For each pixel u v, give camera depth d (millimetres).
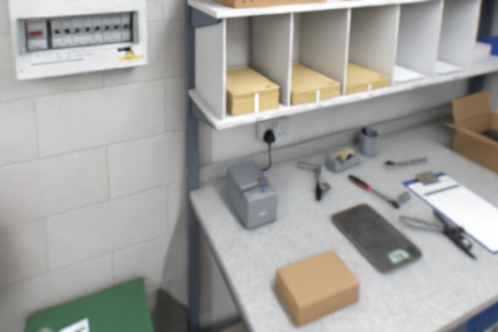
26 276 1151
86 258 1222
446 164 1424
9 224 1106
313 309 816
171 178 1303
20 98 1063
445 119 1802
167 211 1318
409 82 1266
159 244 1326
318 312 823
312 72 1241
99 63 1043
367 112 1649
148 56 1198
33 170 1109
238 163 1363
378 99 1664
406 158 1466
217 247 1028
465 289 900
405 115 1756
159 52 1211
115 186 1223
